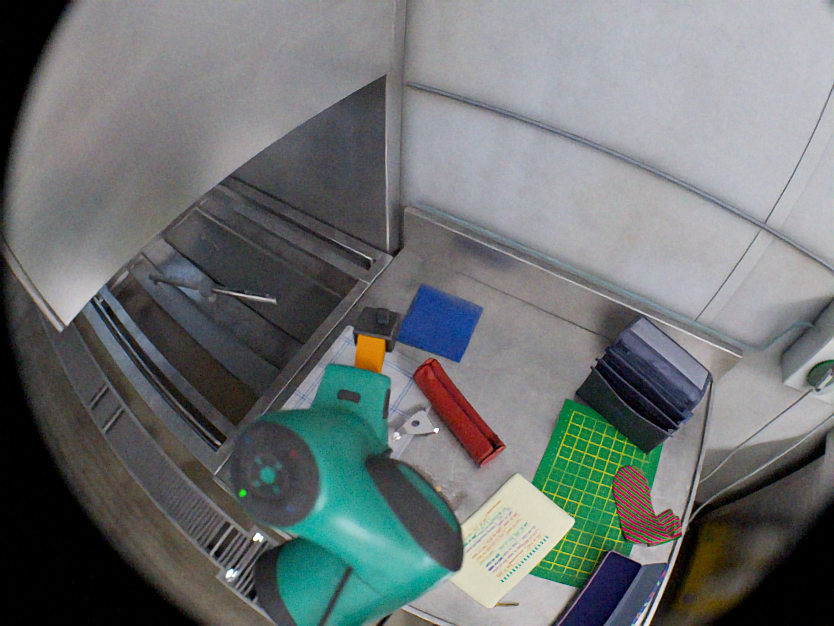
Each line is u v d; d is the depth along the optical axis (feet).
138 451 4.074
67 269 0.825
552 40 1.872
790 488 2.450
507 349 2.782
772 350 2.252
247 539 3.657
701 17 1.412
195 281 3.045
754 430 2.797
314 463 0.670
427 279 3.146
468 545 1.806
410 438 2.277
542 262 2.832
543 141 2.276
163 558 3.034
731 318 2.311
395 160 2.796
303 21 1.409
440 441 2.285
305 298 3.295
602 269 2.633
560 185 2.404
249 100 1.361
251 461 0.667
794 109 1.391
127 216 1.026
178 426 2.048
